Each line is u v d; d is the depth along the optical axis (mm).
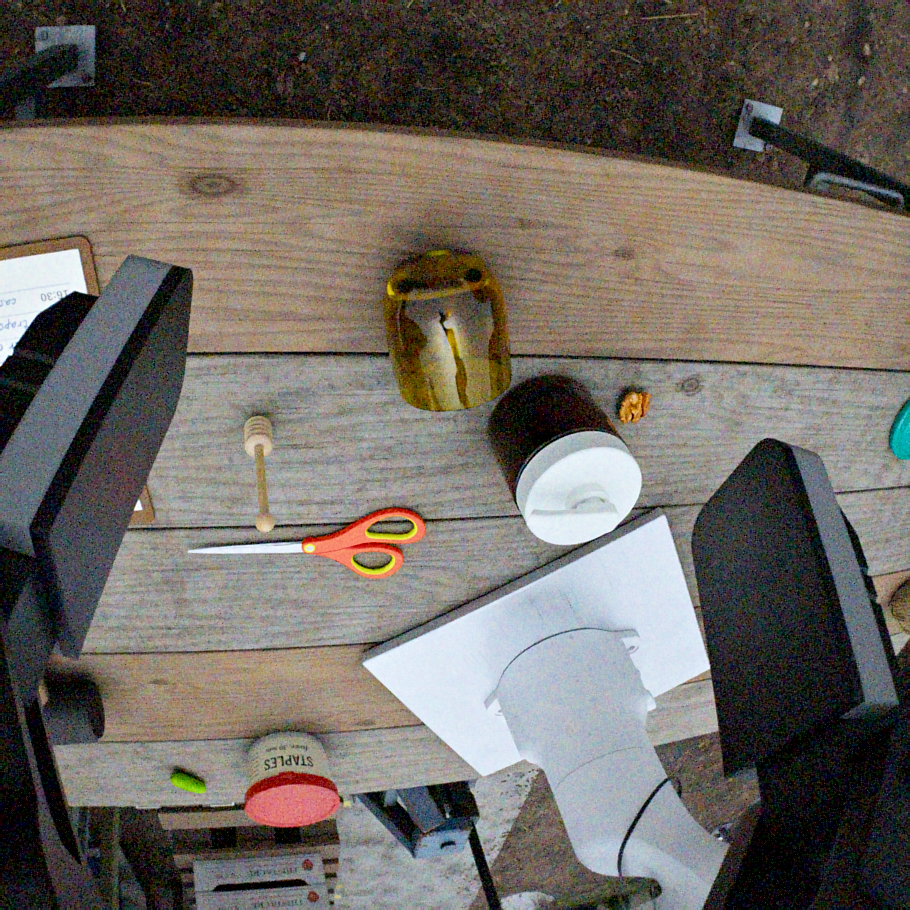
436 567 665
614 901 4034
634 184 492
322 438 555
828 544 74
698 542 98
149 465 79
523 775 2621
